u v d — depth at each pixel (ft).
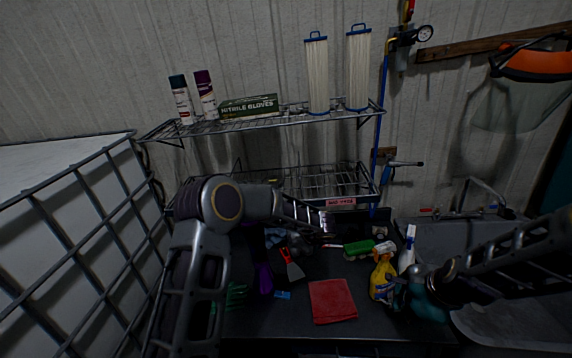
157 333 1.248
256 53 3.448
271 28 3.284
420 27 2.927
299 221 2.043
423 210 4.078
